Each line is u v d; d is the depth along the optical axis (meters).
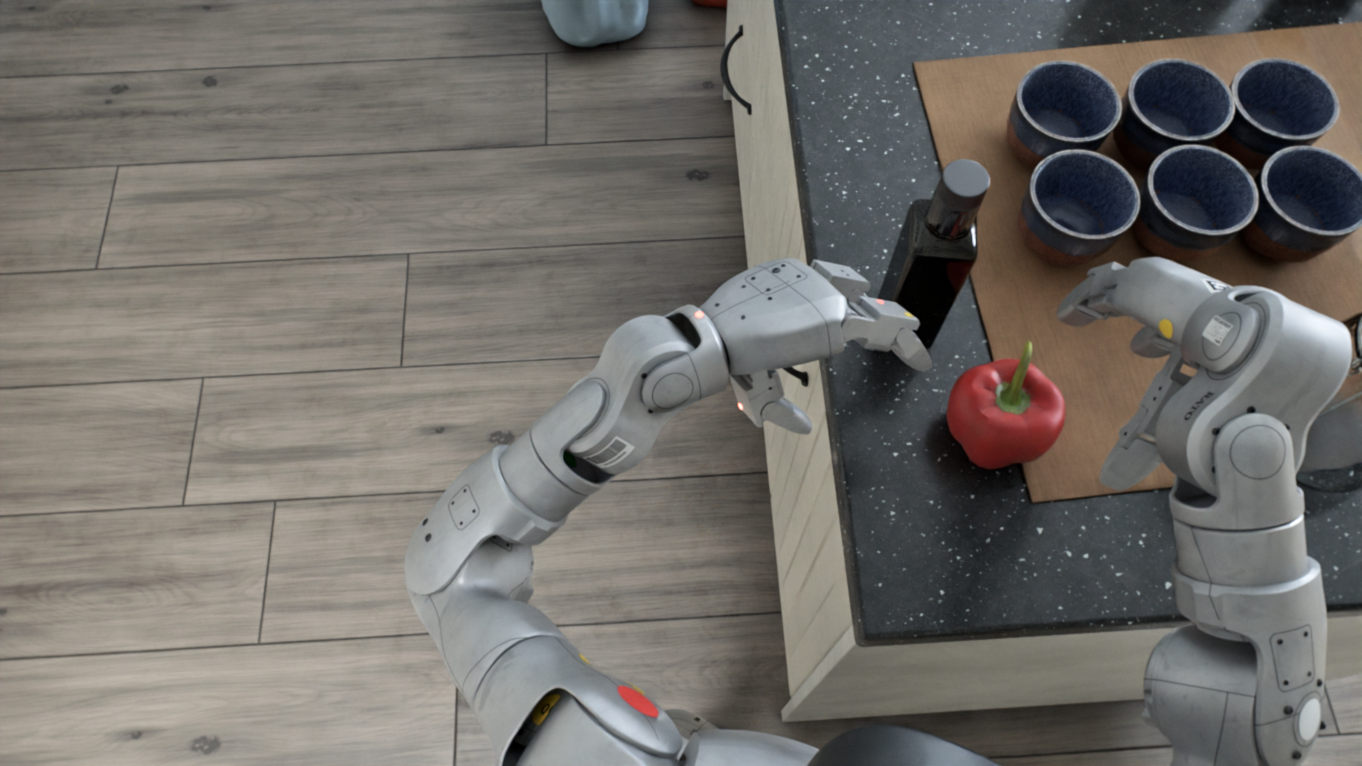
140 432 1.767
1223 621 0.491
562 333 1.851
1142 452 0.577
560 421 0.613
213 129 2.046
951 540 0.760
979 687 1.269
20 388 1.802
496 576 0.640
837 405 0.807
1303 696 0.485
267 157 2.017
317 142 2.033
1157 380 0.572
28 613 1.634
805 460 1.128
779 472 1.405
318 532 1.692
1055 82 0.881
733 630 1.625
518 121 2.056
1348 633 1.008
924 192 0.894
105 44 2.140
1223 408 0.480
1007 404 0.737
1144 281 0.574
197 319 1.862
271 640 1.616
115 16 2.173
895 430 0.798
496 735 0.536
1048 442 0.728
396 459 1.747
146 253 1.921
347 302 1.878
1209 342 0.501
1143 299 0.570
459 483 0.647
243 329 1.853
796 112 0.932
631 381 0.598
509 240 1.936
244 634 1.620
